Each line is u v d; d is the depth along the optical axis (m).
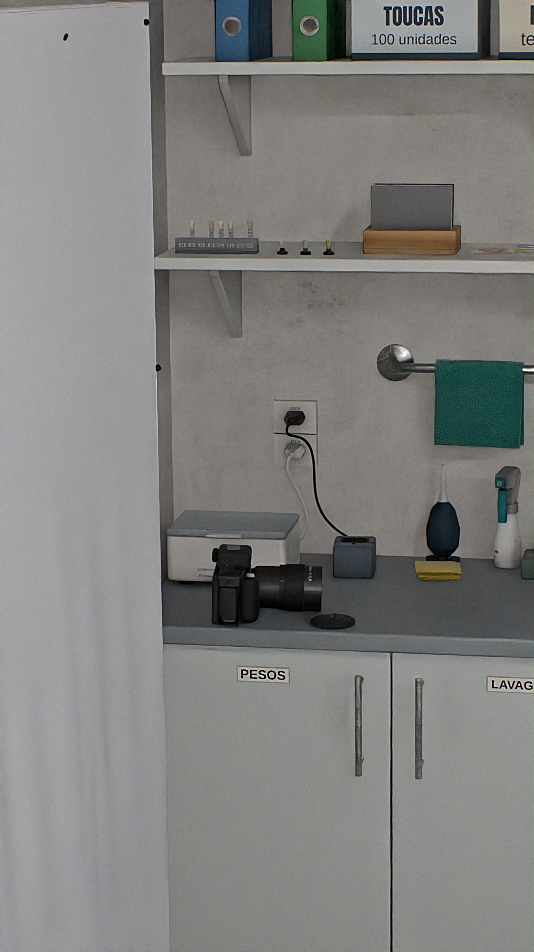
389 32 3.627
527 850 3.578
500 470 3.874
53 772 2.588
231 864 3.671
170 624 3.593
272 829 3.646
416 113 3.849
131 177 2.866
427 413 3.952
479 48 3.627
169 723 3.640
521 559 3.827
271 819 3.643
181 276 3.978
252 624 3.587
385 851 3.620
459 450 3.955
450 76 3.826
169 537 3.803
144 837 3.031
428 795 3.588
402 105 3.850
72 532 2.635
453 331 3.914
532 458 3.935
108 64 2.730
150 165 2.946
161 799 3.095
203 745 3.637
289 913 3.671
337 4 3.730
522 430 3.891
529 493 3.949
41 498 2.502
